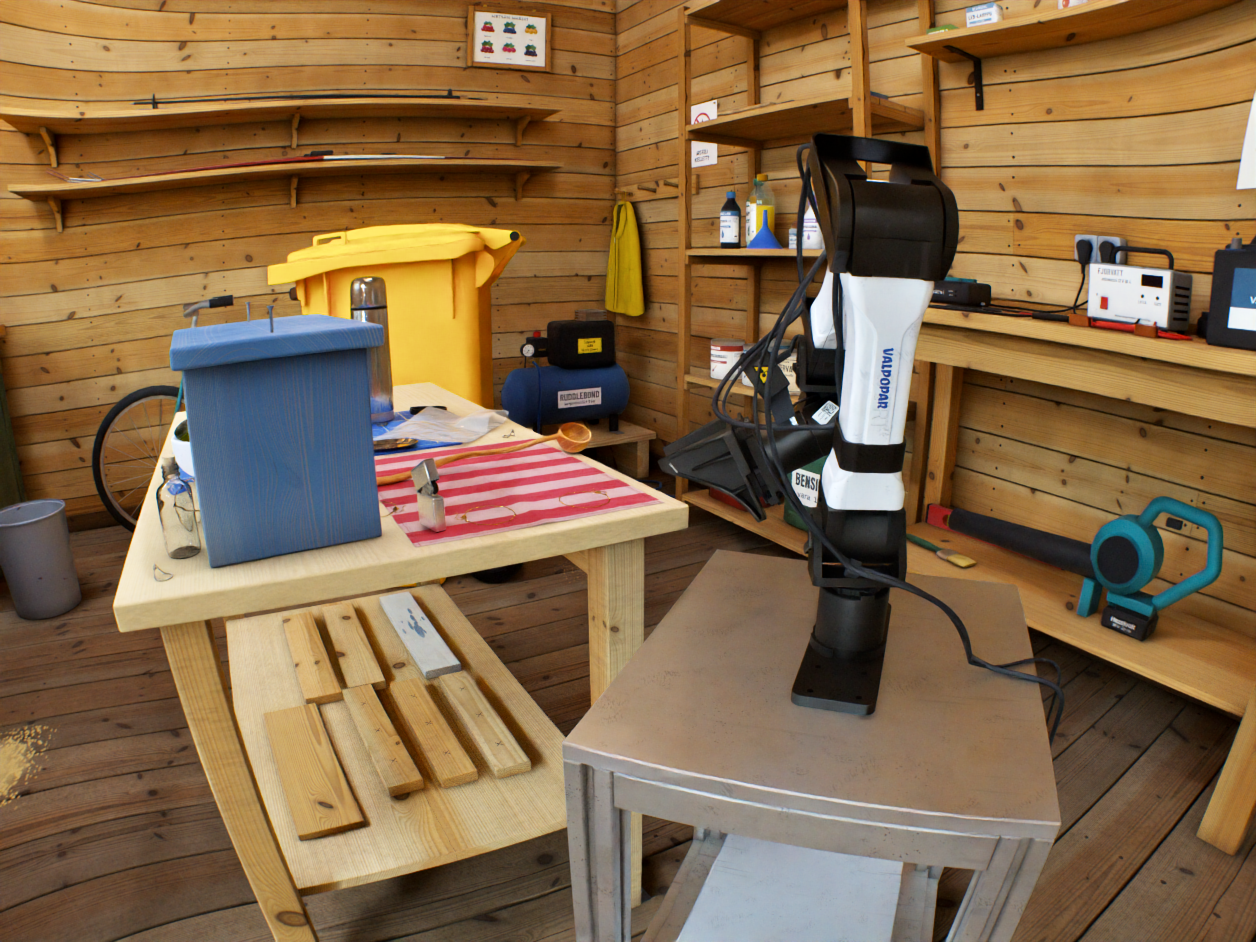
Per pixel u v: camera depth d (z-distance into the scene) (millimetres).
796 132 2253
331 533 682
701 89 2715
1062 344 1194
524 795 993
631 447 3268
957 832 426
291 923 710
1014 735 498
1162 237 1333
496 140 3044
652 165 3097
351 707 1156
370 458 690
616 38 3181
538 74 3054
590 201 3342
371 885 1006
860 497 589
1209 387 947
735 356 2417
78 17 2053
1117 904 880
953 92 1753
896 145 546
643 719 554
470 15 2801
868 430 561
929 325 1466
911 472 2105
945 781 457
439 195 2984
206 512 606
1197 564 1356
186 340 606
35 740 1216
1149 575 1196
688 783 491
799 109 1895
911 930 756
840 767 485
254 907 912
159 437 2603
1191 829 1005
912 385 2093
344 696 1189
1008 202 1690
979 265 1814
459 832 907
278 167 2381
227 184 2514
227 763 640
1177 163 1265
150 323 2484
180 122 2258
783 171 2412
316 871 797
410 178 2901
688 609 741
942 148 1834
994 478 1876
